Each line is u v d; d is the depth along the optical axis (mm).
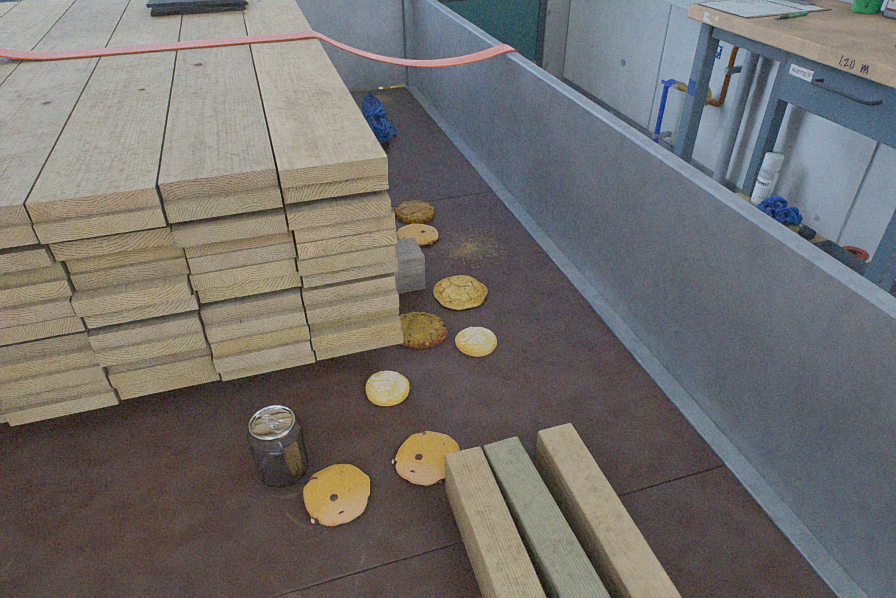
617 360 959
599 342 994
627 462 800
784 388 712
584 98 1057
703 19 1907
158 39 1177
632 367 946
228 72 996
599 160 1013
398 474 788
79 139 769
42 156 727
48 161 715
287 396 903
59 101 888
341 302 822
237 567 688
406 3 1914
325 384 922
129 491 771
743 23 1760
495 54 1295
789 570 679
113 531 726
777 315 701
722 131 2598
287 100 881
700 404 872
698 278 825
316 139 761
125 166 701
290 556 698
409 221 1315
